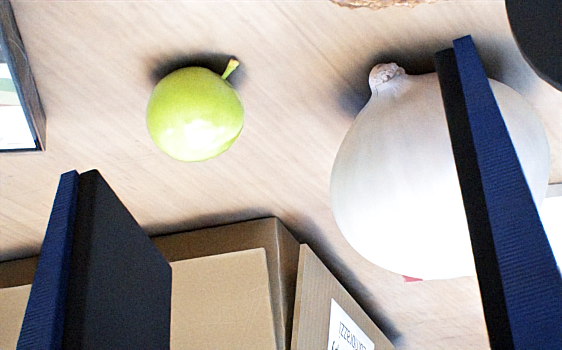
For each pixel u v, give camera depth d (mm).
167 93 451
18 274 645
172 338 592
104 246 106
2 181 556
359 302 752
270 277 600
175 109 448
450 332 827
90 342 98
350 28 449
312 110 509
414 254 444
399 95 456
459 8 440
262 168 559
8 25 412
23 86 443
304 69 476
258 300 583
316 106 506
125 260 110
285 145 538
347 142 463
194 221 614
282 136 530
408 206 434
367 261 684
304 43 457
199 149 454
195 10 431
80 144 525
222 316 587
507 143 90
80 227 105
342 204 457
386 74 459
